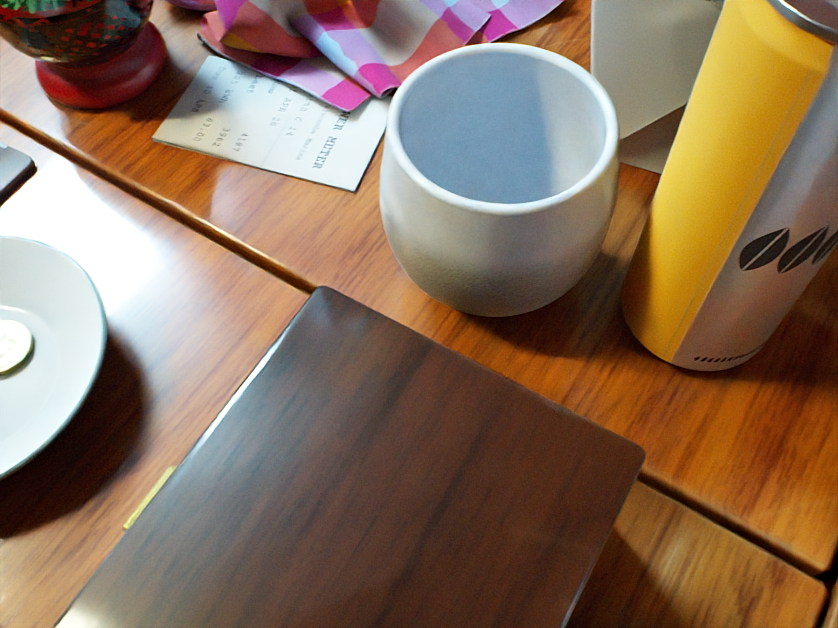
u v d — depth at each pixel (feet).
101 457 0.944
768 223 0.715
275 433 0.727
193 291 1.062
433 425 0.728
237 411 0.739
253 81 1.259
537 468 0.705
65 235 1.114
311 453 0.716
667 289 0.872
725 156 0.690
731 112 0.659
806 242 0.734
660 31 0.916
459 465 0.708
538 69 0.922
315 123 1.210
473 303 0.915
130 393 0.986
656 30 0.918
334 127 1.205
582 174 1.003
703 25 0.883
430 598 0.650
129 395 0.985
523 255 0.835
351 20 1.280
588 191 0.806
